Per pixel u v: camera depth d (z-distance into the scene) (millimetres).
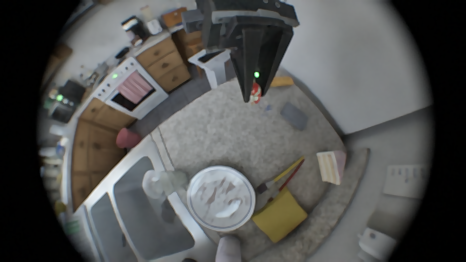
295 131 306
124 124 1089
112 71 537
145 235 210
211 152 285
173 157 278
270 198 235
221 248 150
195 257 161
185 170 266
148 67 842
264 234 199
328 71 269
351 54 158
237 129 309
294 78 448
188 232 281
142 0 388
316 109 337
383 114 139
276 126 312
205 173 243
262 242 189
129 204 249
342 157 200
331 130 307
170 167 267
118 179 234
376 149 156
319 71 305
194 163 274
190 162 274
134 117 1176
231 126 312
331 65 244
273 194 243
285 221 205
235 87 364
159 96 1240
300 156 278
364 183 135
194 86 1521
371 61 115
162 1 535
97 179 445
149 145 284
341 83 247
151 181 381
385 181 82
